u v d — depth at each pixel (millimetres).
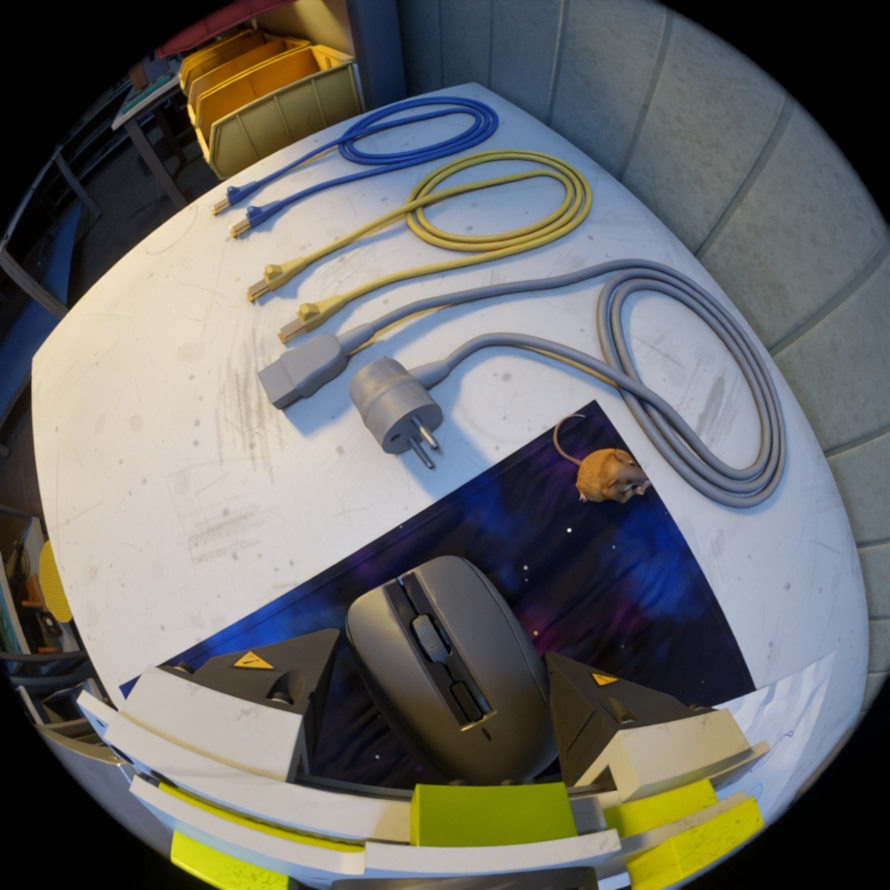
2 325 1093
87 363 261
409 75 419
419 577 150
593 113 254
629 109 219
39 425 250
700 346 248
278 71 347
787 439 232
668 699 103
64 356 265
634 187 283
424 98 311
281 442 239
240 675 90
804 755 163
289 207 283
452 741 117
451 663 129
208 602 218
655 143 226
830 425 218
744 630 205
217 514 230
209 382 250
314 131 381
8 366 1008
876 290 117
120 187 1518
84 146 1221
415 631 142
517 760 115
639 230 271
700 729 81
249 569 223
